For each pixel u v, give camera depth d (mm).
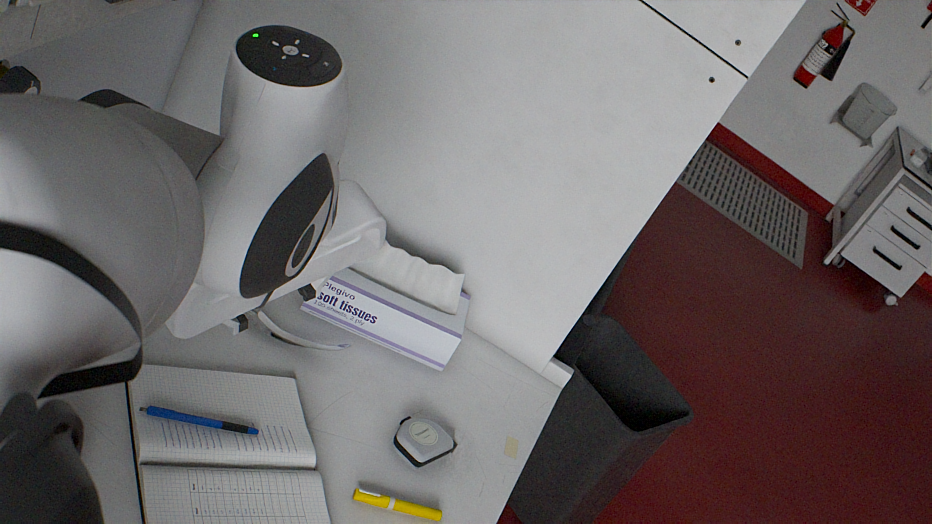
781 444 3709
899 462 4229
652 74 1305
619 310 3674
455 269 1471
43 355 279
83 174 287
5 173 253
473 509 1252
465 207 1418
